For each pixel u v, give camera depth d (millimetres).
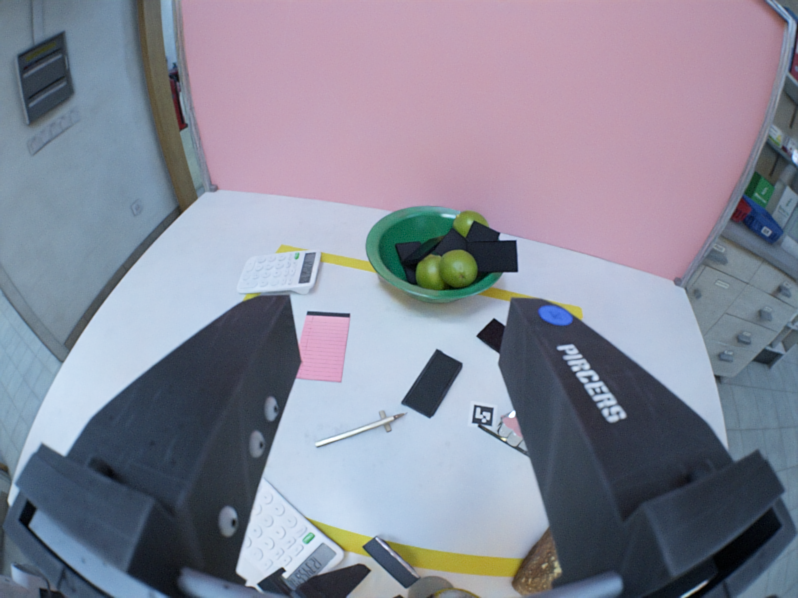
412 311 578
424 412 450
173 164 1766
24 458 248
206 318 534
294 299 578
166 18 3085
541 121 539
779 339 1213
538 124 545
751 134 356
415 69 522
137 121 1383
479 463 408
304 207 771
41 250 929
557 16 380
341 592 199
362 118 618
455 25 442
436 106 570
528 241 736
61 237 1062
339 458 402
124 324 502
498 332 550
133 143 1423
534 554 293
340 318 550
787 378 1333
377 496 372
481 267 545
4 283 682
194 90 601
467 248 552
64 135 876
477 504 369
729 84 316
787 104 567
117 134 1265
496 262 527
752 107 315
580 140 541
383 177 713
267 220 732
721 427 416
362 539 331
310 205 778
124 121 1278
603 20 354
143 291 562
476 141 605
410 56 504
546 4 369
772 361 1390
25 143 627
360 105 597
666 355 536
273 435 76
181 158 1824
